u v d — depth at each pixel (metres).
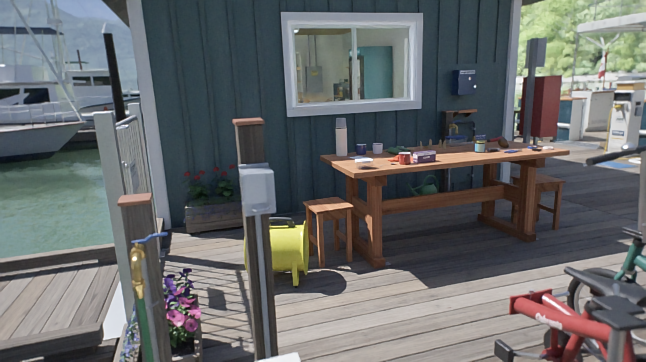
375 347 2.211
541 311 1.514
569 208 4.360
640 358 1.351
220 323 2.495
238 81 4.114
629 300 1.326
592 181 5.393
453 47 4.747
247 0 4.005
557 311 1.484
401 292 2.768
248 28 4.058
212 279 3.066
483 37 4.833
